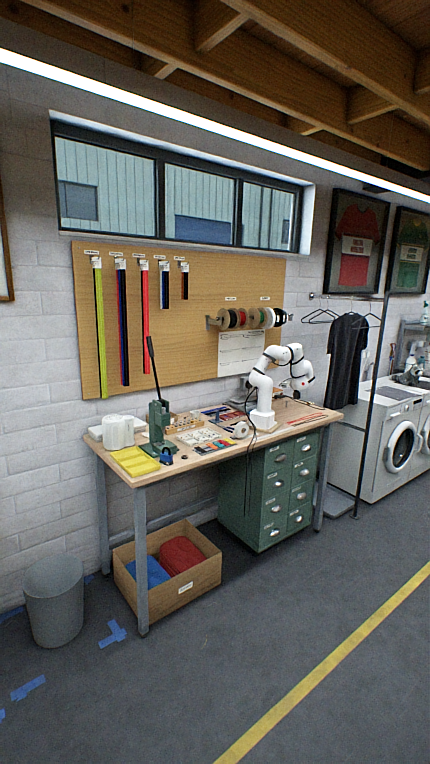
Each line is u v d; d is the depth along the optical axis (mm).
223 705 1549
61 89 1582
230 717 1507
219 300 2318
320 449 3442
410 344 3999
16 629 1862
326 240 2834
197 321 2253
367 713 1532
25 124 1534
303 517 2537
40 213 1640
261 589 2141
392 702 1575
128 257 1903
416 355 4211
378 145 2173
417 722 1505
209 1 1285
